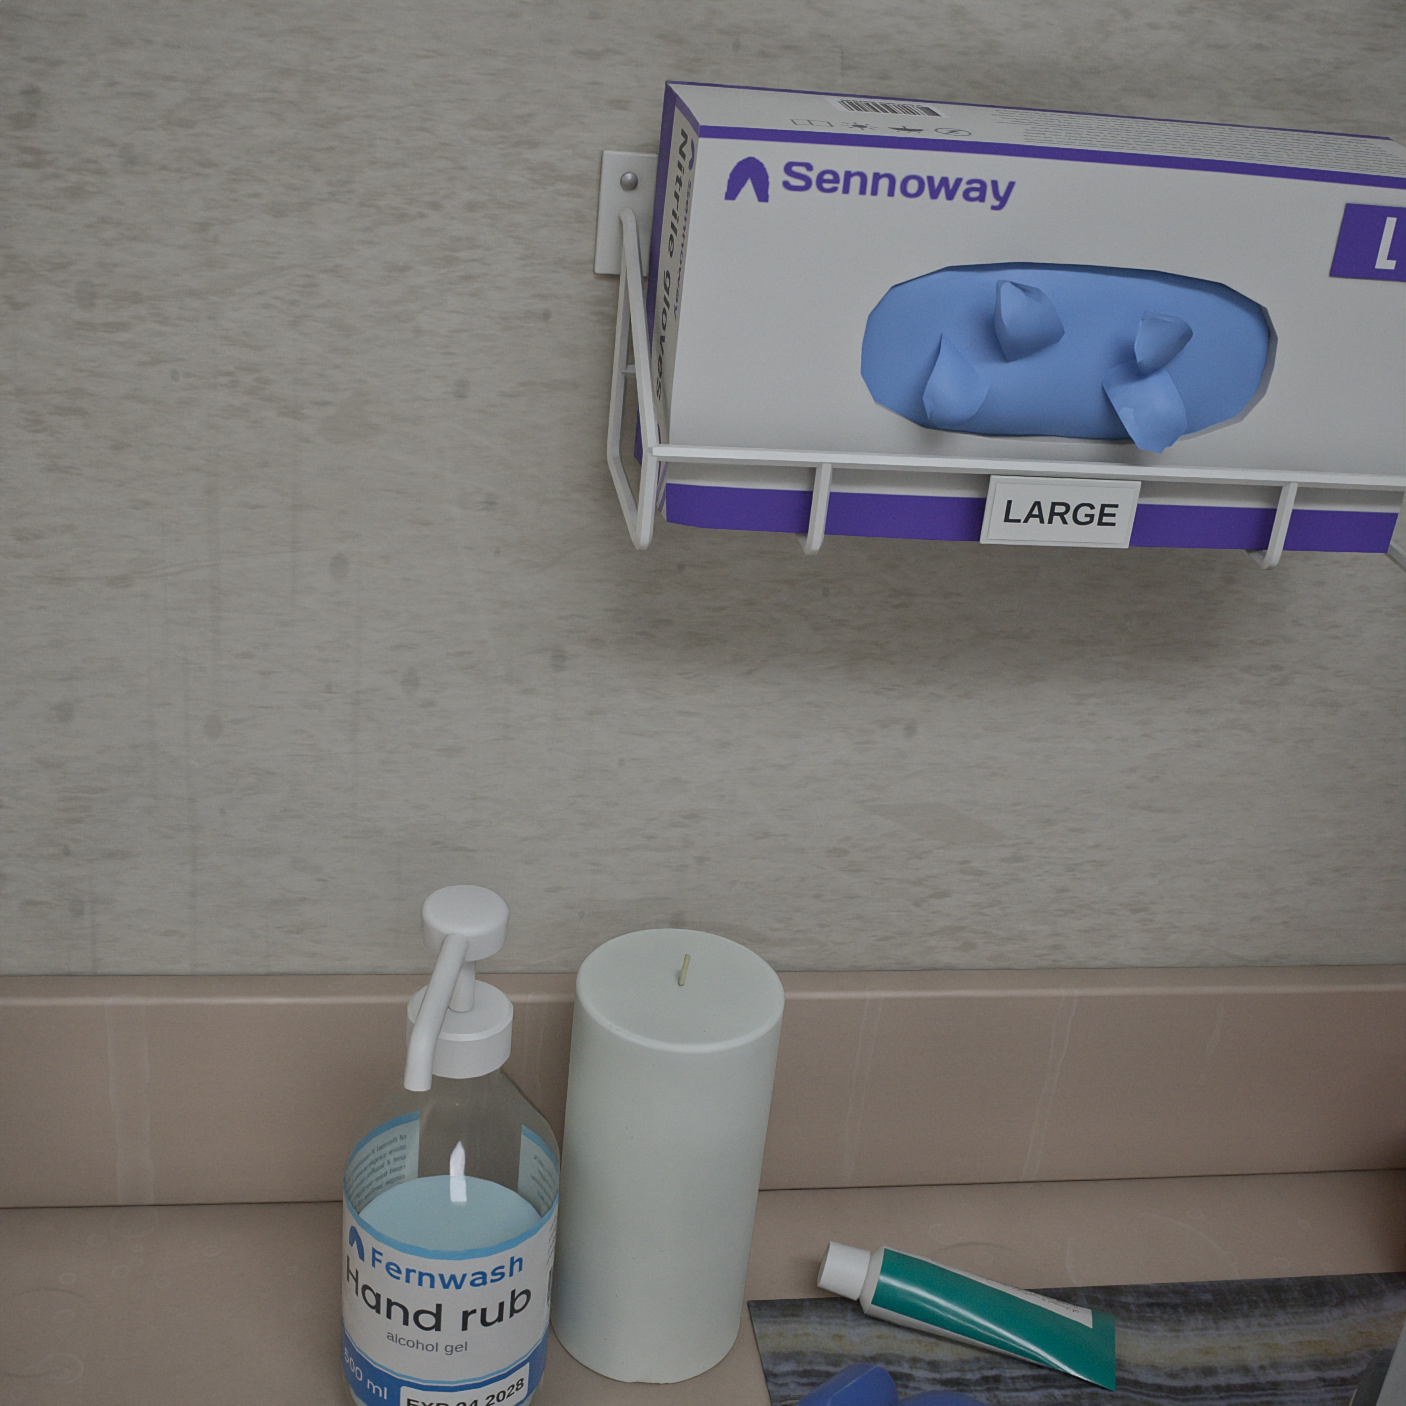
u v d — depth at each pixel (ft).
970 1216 2.646
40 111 1.948
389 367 2.122
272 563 2.204
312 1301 2.391
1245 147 1.928
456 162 2.033
